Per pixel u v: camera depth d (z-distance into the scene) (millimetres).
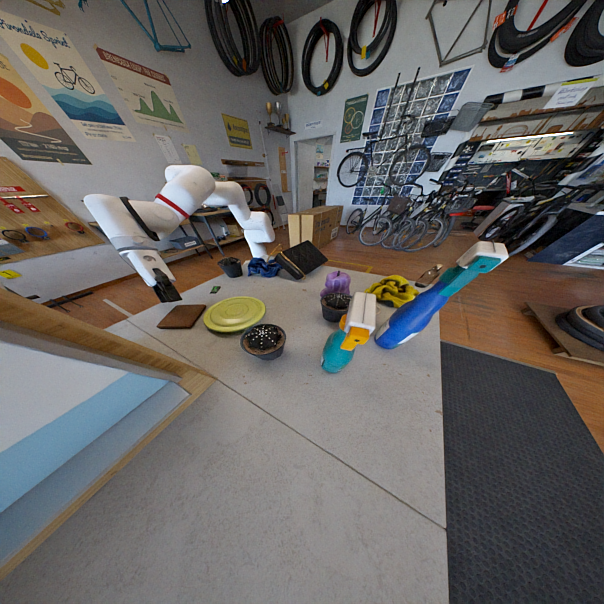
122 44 1516
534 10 1739
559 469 699
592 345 1076
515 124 3748
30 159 1413
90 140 1606
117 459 141
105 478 194
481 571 526
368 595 140
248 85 2469
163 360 185
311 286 556
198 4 1760
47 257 1712
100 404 140
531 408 883
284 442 224
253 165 3109
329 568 150
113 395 145
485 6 1823
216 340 377
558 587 501
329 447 218
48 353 101
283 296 513
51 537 169
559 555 543
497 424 833
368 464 204
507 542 566
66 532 171
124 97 1651
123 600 142
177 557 157
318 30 2305
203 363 329
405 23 2084
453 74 2199
